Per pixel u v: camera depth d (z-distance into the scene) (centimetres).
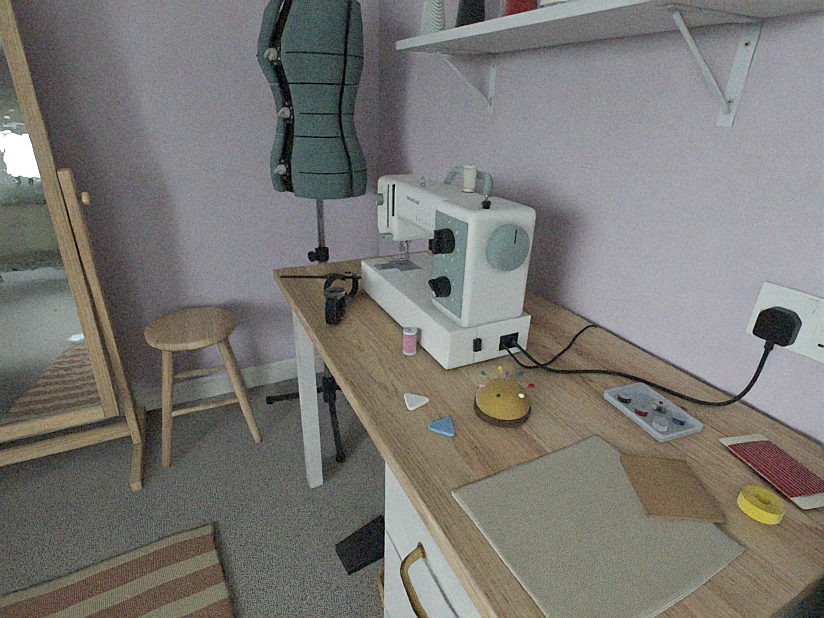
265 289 187.5
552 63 97.1
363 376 75.7
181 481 150.2
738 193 68.7
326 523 136.7
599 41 86.0
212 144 159.1
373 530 129.1
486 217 68.7
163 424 152.3
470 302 73.6
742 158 67.4
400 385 73.6
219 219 169.5
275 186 144.4
